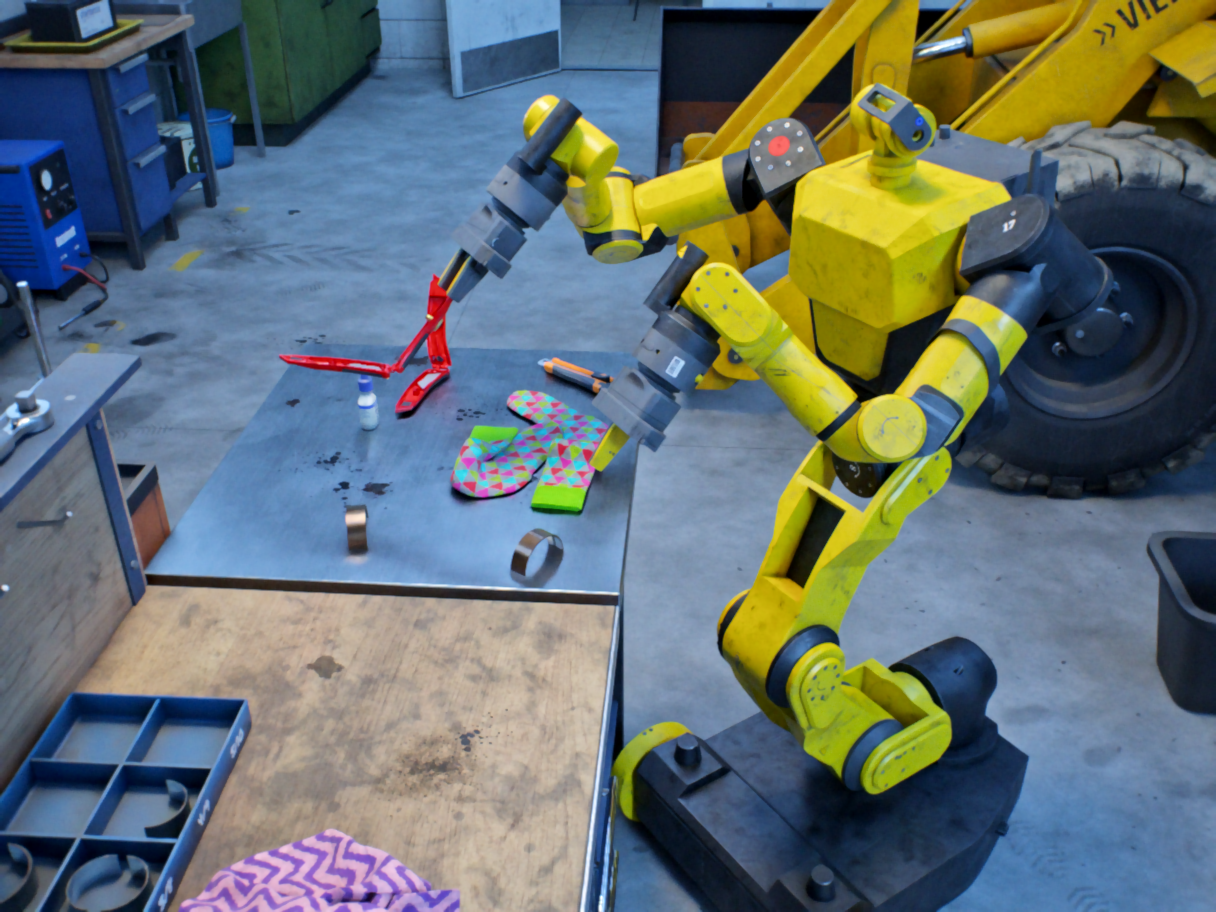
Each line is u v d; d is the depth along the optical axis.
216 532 1.532
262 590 1.453
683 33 6.149
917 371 1.384
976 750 2.157
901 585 2.909
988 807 2.065
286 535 1.525
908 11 3.292
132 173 4.651
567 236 5.108
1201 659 2.401
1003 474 3.196
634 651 2.700
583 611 1.382
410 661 1.307
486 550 1.491
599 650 1.320
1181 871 2.150
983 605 2.836
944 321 1.512
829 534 1.767
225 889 1.028
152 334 4.252
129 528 1.374
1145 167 2.756
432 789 1.142
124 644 1.336
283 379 1.917
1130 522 3.142
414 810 1.119
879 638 2.732
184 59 5.149
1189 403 3.052
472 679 1.280
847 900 1.847
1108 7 2.920
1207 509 3.193
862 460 1.375
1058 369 3.190
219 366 4.017
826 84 6.228
